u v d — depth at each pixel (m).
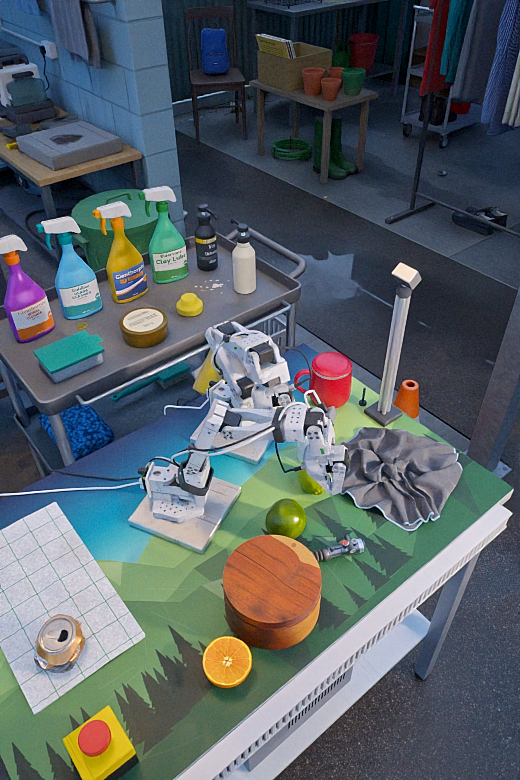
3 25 3.841
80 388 1.329
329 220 3.836
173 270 1.706
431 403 2.535
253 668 0.896
